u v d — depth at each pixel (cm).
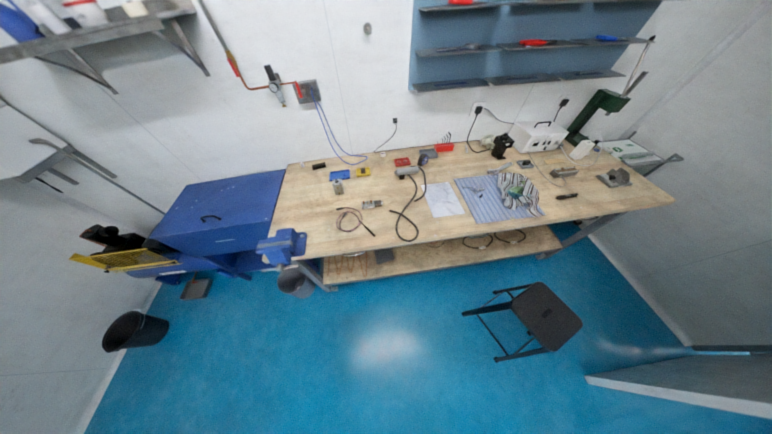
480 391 111.4
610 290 139.2
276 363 127.6
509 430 99.8
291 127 103.5
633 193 88.6
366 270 140.3
